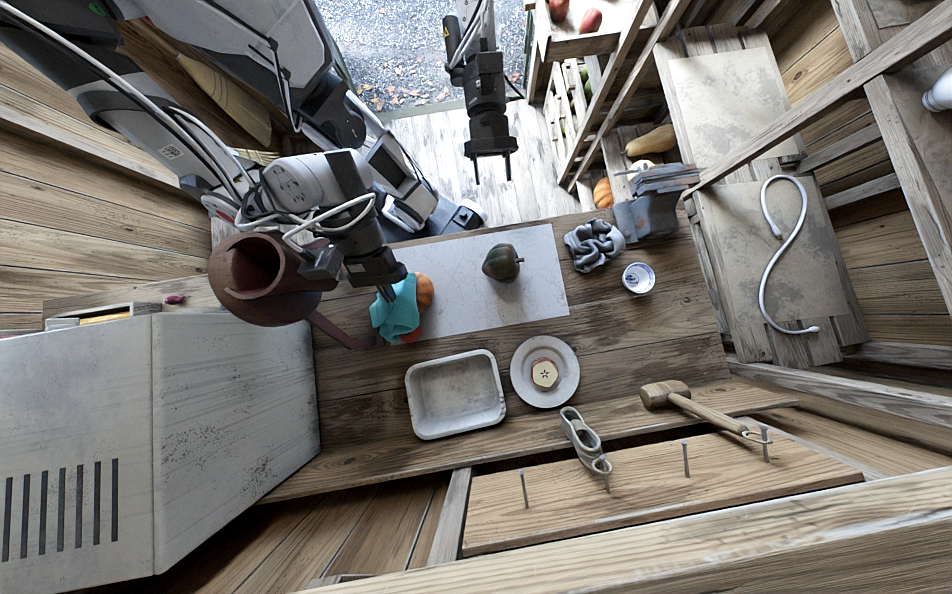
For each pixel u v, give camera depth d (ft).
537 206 5.178
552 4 2.536
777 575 0.298
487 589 0.313
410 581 0.339
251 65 1.320
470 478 1.360
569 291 2.054
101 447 1.036
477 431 1.790
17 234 2.083
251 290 1.023
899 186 1.768
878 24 1.141
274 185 1.052
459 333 2.010
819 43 2.157
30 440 1.039
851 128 2.058
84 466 1.027
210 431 1.213
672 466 1.112
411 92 5.452
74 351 1.081
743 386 1.775
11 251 2.044
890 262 1.976
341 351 1.999
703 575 0.298
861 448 1.311
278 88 1.483
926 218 1.061
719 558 0.303
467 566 0.346
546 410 1.945
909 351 1.772
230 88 3.778
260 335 1.548
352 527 1.373
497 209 5.147
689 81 2.261
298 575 1.138
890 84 1.105
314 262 1.013
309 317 1.332
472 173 5.236
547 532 0.897
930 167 1.059
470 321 2.021
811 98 1.343
